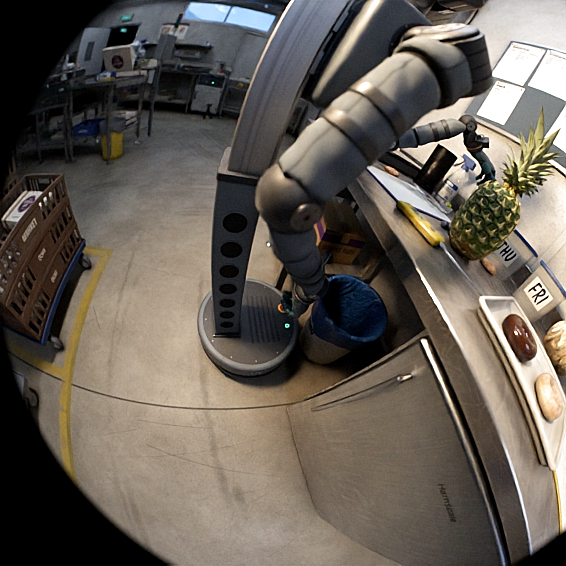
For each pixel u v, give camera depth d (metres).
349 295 1.010
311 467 0.481
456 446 0.163
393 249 0.303
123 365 0.470
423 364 0.242
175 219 1.137
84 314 0.436
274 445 0.609
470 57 0.114
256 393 0.746
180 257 0.991
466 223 0.361
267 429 0.650
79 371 0.284
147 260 0.846
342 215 1.180
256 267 1.244
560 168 0.401
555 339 0.286
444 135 0.477
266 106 0.238
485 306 0.234
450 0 0.122
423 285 0.248
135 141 1.407
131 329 0.589
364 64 0.188
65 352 0.263
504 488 0.078
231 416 0.619
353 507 0.270
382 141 0.170
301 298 0.452
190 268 0.987
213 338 0.641
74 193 0.632
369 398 0.319
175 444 0.404
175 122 2.223
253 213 0.364
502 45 0.461
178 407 0.520
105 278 0.614
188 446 0.430
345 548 0.284
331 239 1.057
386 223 0.323
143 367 0.531
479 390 0.156
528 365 0.230
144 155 1.367
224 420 0.591
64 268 0.345
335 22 0.161
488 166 0.495
